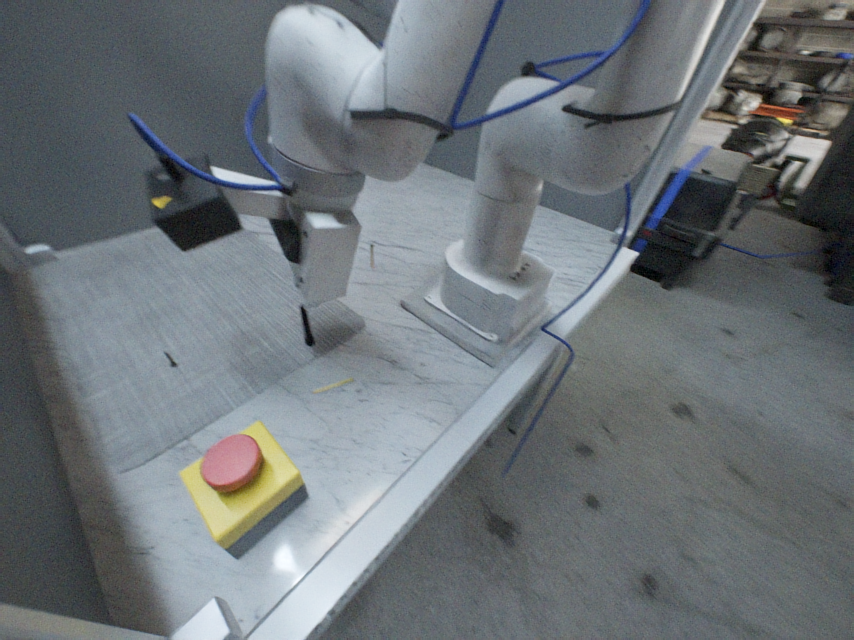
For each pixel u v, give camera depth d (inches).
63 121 19.40
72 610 8.01
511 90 12.62
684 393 59.79
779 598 38.06
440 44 7.18
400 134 8.09
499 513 42.80
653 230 78.52
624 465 48.81
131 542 10.54
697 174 71.39
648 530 42.48
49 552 8.50
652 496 45.72
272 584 10.00
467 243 16.92
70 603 8.09
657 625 35.56
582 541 41.04
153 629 9.12
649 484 46.95
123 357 15.87
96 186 21.81
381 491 12.20
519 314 16.77
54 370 15.15
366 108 7.79
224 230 9.61
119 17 18.99
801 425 56.28
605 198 29.43
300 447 13.23
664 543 41.49
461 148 37.02
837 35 285.50
